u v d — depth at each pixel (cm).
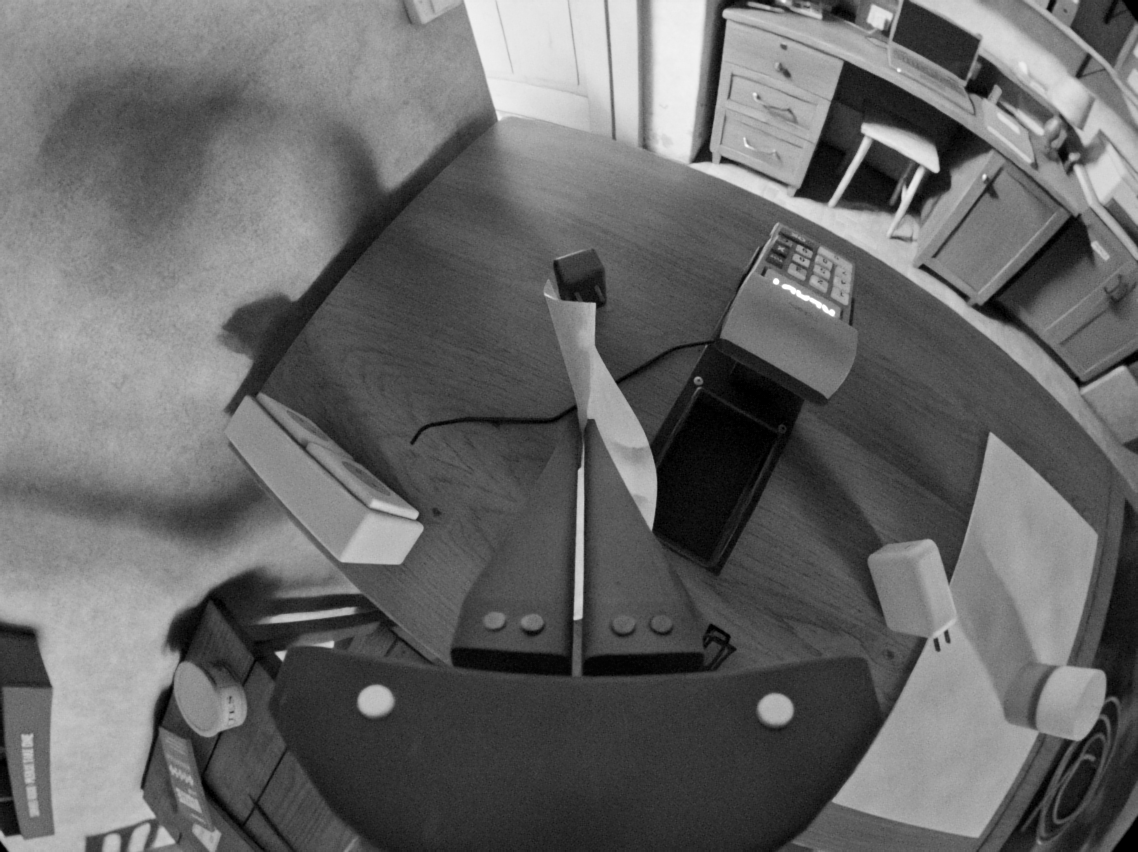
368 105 42.8
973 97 76.1
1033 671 21.5
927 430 34.7
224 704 43.6
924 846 19.1
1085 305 82.0
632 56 125.8
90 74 12.7
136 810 39.2
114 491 34.6
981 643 26.4
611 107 158.3
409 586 36.7
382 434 41.7
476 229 48.7
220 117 28.0
